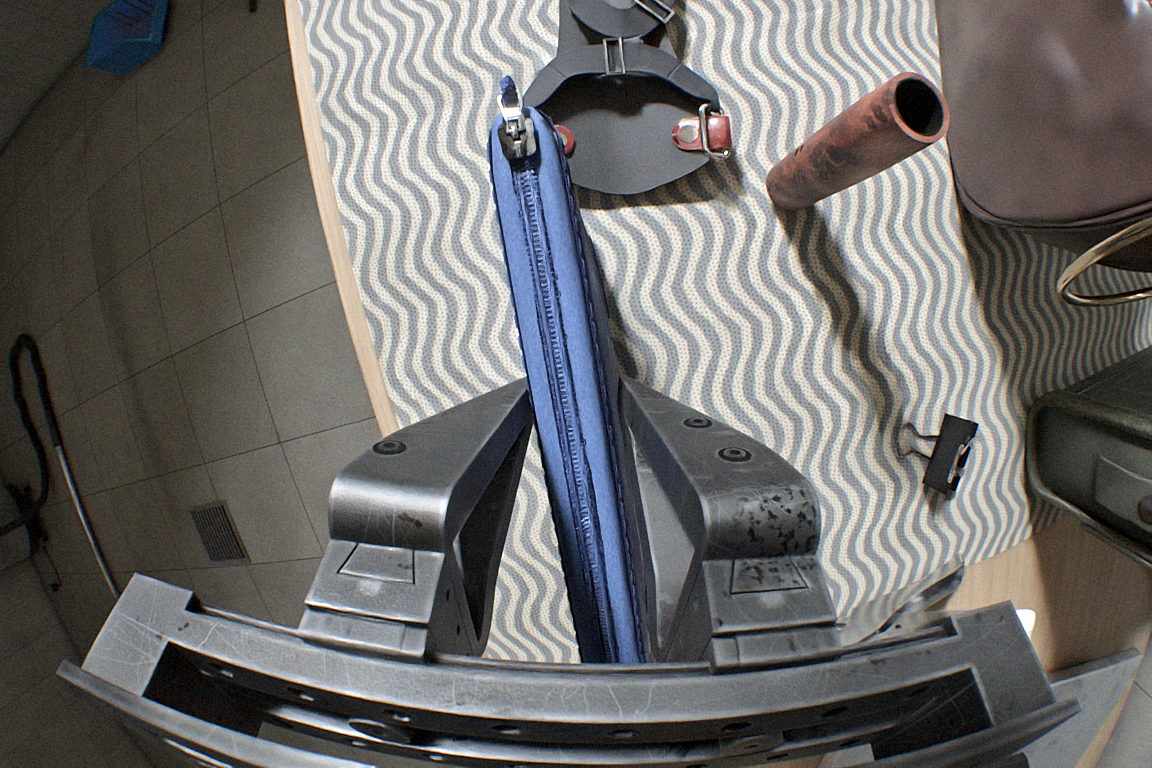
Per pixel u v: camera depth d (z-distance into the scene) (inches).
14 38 32.39
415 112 9.55
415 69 9.44
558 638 10.86
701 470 3.14
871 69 8.22
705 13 8.54
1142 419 4.94
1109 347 8.04
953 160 7.84
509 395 4.78
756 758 2.58
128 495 51.99
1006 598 9.35
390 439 3.52
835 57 8.31
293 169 42.56
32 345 51.06
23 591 56.18
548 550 10.53
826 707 2.01
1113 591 8.74
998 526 9.14
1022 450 8.82
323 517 47.25
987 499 9.11
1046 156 5.01
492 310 9.96
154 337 47.53
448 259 9.93
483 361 10.13
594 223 9.47
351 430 45.34
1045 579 9.11
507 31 9.10
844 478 9.53
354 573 2.66
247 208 43.72
